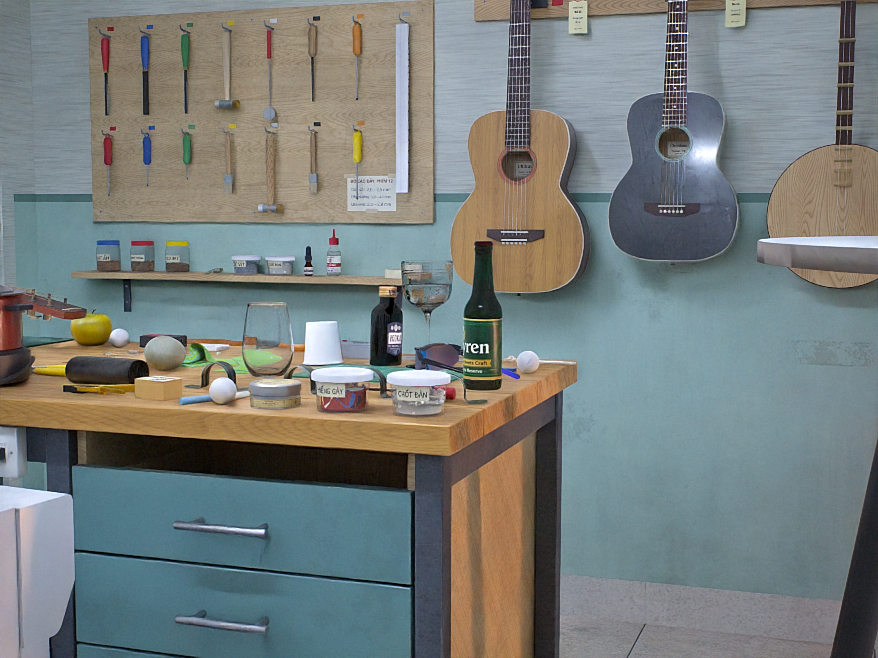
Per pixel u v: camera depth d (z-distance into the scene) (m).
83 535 1.824
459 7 3.441
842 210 3.084
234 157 3.687
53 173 3.914
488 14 3.395
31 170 3.917
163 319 3.835
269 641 1.741
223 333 3.772
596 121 3.348
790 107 3.185
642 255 3.190
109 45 3.788
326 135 3.586
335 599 1.701
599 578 3.461
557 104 3.378
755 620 3.333
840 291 3.187
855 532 3.231
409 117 3.500
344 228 3.613
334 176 3.590
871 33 3.107
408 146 3.476
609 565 3.451
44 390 1.892
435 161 3.505
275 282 3.551
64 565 1.144
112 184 3.829
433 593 1.654
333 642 1.708
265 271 3.708
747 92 3.216
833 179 3.083
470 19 3.434
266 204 3.631
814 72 3.158
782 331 3.243
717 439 3.323
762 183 3.225
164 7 3.734
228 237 3.737
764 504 3.299
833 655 1.619
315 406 1.746
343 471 2.053
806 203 3.109
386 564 1.672
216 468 2.130
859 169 3.061
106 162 3.782
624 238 3.204
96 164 3.841
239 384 1.965
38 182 3.935
